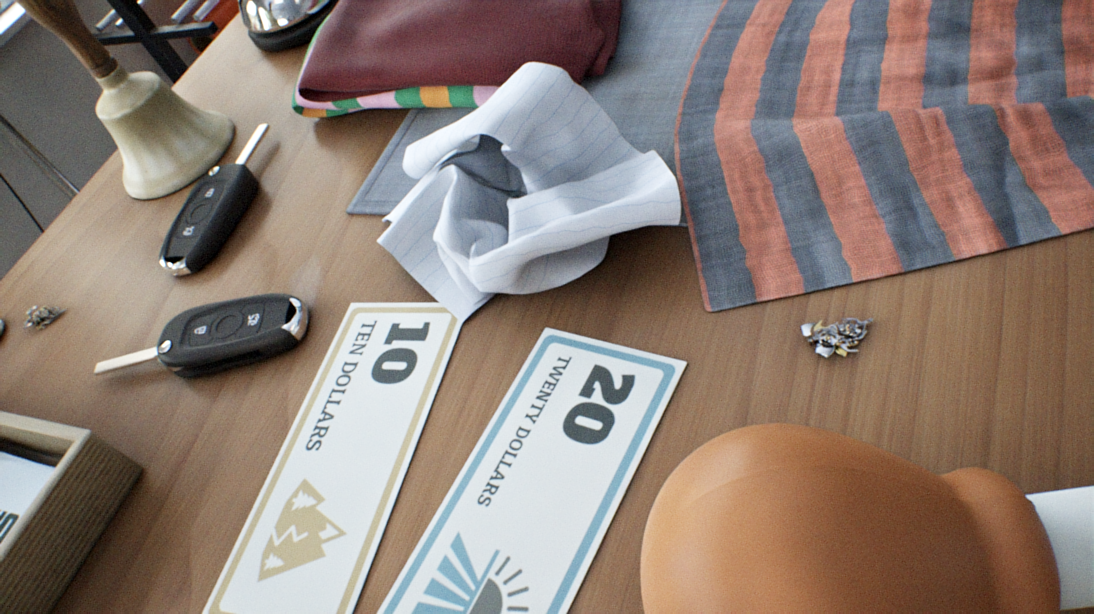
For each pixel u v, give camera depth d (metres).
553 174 0.380
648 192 0.331
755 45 0.420
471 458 0.319
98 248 0.509
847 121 0.341
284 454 0.352
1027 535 0.189
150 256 0.485
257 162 0.512
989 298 0.292
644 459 0.296
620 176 0.367
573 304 0.354
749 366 0.306
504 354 0.349
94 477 0.352
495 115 0.357
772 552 0.178
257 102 0.562
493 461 0.315
